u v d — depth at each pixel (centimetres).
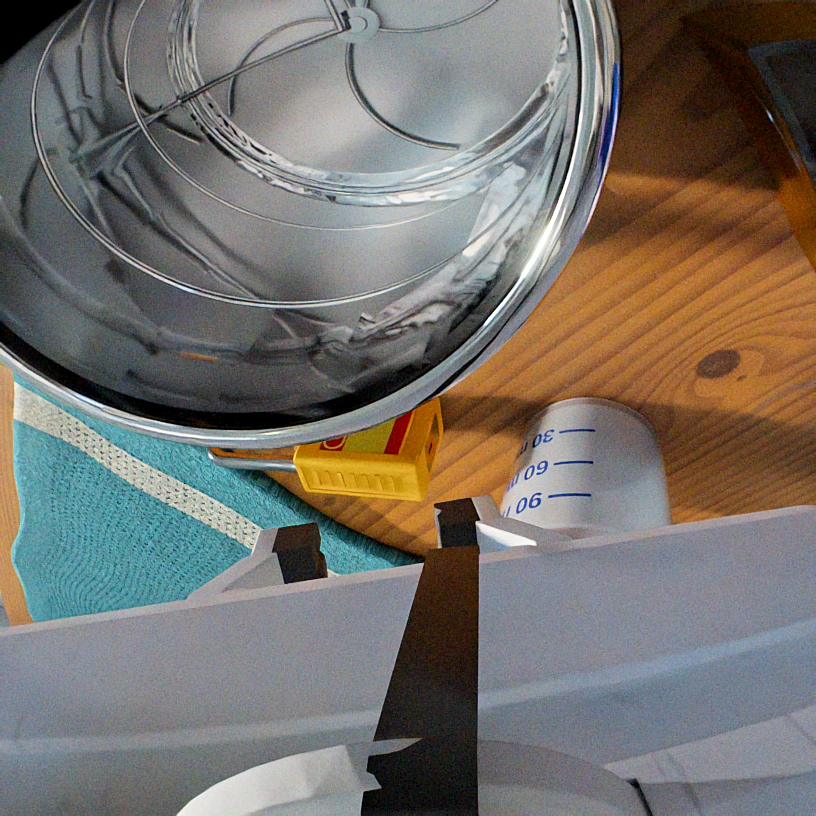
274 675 8.2
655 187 14.2
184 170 12.3
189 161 12.5
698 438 21.9
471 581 9.1
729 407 20.3
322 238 13.3
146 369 10.2
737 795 5.6
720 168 13.1
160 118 11.4
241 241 12.7
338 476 21.8
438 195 13.6
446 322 8.3
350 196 14.7
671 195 14.3
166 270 11.4
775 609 8.4
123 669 8.5
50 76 6.6
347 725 7.6
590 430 20.1
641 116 12.4
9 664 8.8
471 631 7.3
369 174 14.5
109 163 10.2
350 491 22.5
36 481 32.2
